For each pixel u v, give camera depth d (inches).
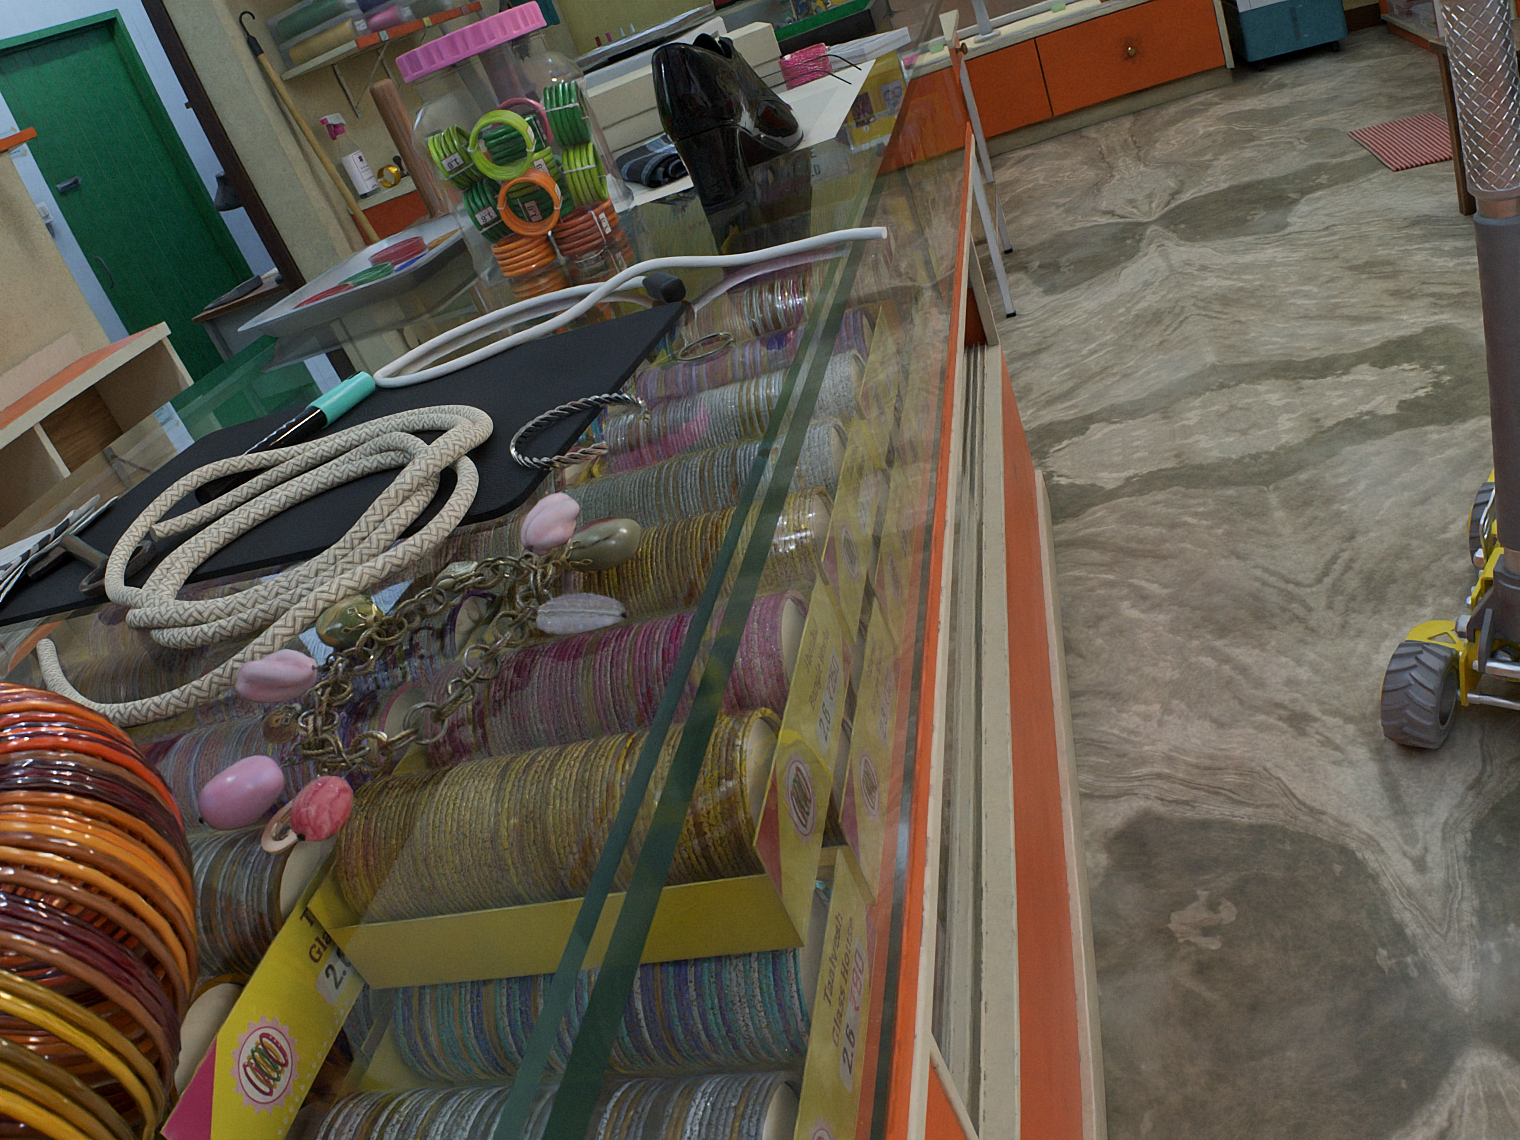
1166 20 174.16
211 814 11.61
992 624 50.02
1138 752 60.84
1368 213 113.56
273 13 125.01
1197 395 93.02
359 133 137.20
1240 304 105.34
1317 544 70.72
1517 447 43.80
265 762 11.99
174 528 21.55
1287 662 62.72
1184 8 172.73
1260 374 92.33
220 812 11.62
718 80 31.32
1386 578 65.67
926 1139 22.46
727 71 31.94
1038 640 61.86
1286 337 96.34
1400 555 66.94
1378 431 79.09
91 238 184.23
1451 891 46.80
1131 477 85.51
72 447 88.94
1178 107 176.50
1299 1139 40.34
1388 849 50.01
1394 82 150.84
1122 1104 44.49
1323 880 49.98
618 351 22.60
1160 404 93.93
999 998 33.73
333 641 14.91
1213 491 79.98
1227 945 49.01
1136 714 63.38
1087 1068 43.09
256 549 19.67
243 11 119.85
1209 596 70.08
